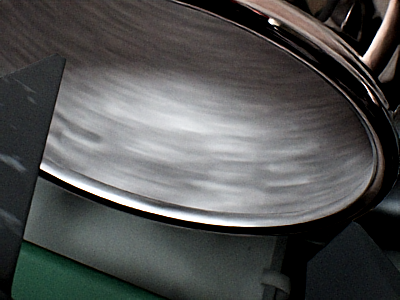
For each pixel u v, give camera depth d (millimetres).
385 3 165
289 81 236
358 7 162
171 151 231
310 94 231
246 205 216
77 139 226
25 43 228
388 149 168
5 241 89
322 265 149
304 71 236
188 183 225
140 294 863
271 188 217
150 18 249
